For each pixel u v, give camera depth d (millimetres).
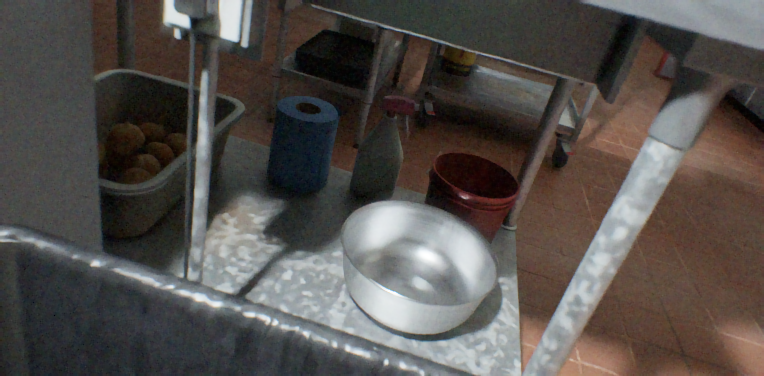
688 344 1470
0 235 443
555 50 689
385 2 706
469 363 912
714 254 1968
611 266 627
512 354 953
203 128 631
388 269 1079
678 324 1541
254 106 2184
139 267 446
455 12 693
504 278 1146
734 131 3555
